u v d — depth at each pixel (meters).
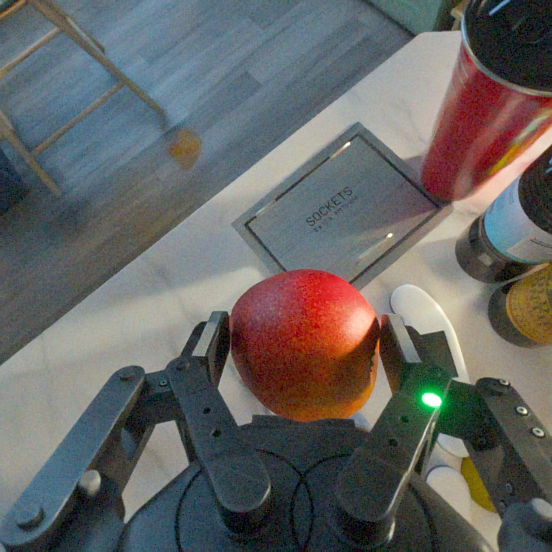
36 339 0.401
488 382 0.115
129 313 0.393
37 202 1.578
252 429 0.102
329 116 0.423
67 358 0.389
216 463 0.083
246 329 0.159
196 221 0.411
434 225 0.368
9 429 0.377
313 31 1.610
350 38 1.570
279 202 0.401
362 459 0.083
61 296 1.436
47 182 1.491
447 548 0.073
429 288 0.353
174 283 0.394
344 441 0.098
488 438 0.114
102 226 1.496
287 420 0.106
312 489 0.085
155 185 1.512
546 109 0.222
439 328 0.324
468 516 0.284
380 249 0.370
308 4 1.657
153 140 1.577
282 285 0.161
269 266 0.382
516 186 0.240
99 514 0.088
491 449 0.115
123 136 1.607
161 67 1.684
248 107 1.550
